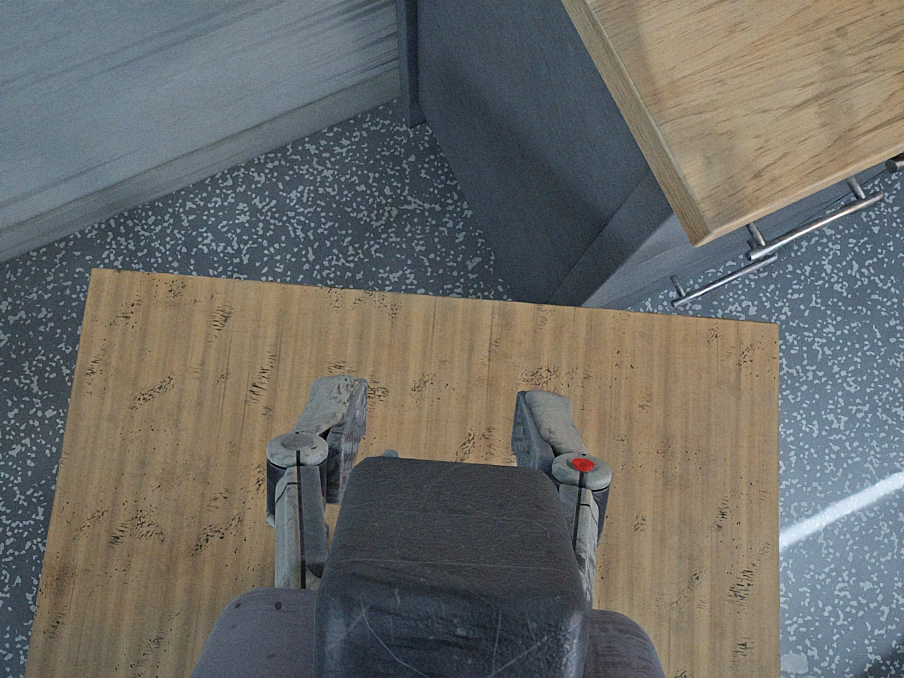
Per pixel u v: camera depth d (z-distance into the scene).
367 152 1.422
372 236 1.394
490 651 0.059
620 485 0.596
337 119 1.412
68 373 1.329
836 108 0.490
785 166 0.481
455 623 0.059
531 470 0.080
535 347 0.613
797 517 1.338
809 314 1.403
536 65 0.731
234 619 0.085
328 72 1.270
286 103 1.302
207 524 0.579
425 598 0.059
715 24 0.497
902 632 1.312
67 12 0.896
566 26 0.630
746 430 0.608
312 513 0.124
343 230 1.394
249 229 1.387
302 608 0.087
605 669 0.082
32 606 1.262
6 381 1.322
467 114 1.054
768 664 0.578
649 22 0.495
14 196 1.201
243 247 1.381
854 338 1.398
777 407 0.612
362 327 0.610
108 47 0.981
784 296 1.407
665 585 0.585
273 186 1.403
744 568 0.589
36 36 0.909
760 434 0.608
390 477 0.076
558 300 0.958
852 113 0.490
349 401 0.168
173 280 0.610
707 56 0.492
